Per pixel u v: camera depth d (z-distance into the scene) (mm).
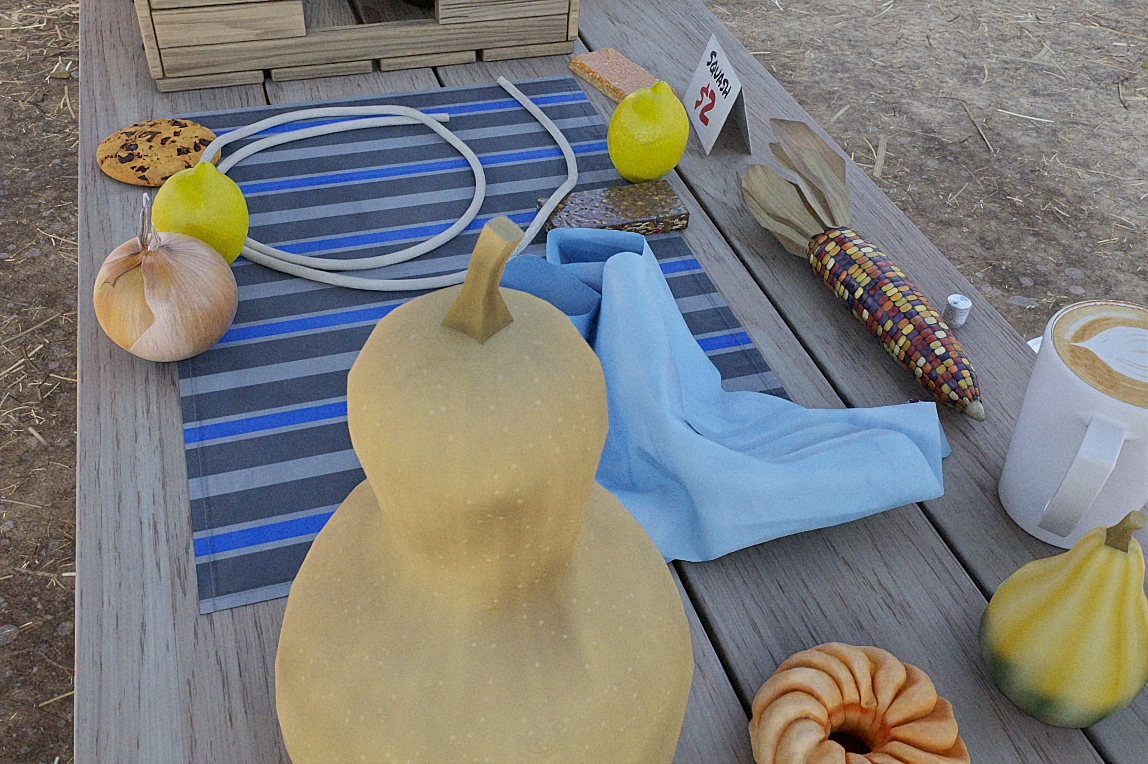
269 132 850
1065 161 2287
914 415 591
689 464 534
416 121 867
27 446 1540
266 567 541
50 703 1249
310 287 709
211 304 617
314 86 910
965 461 623
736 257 761
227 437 606
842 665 475
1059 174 2247
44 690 1261
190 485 578
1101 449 494
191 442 602
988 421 649
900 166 2238
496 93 916
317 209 775
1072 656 460
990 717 501
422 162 829
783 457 545
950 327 713
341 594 372
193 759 466
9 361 1667
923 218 2098
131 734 473
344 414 624
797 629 531
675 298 721
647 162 788
